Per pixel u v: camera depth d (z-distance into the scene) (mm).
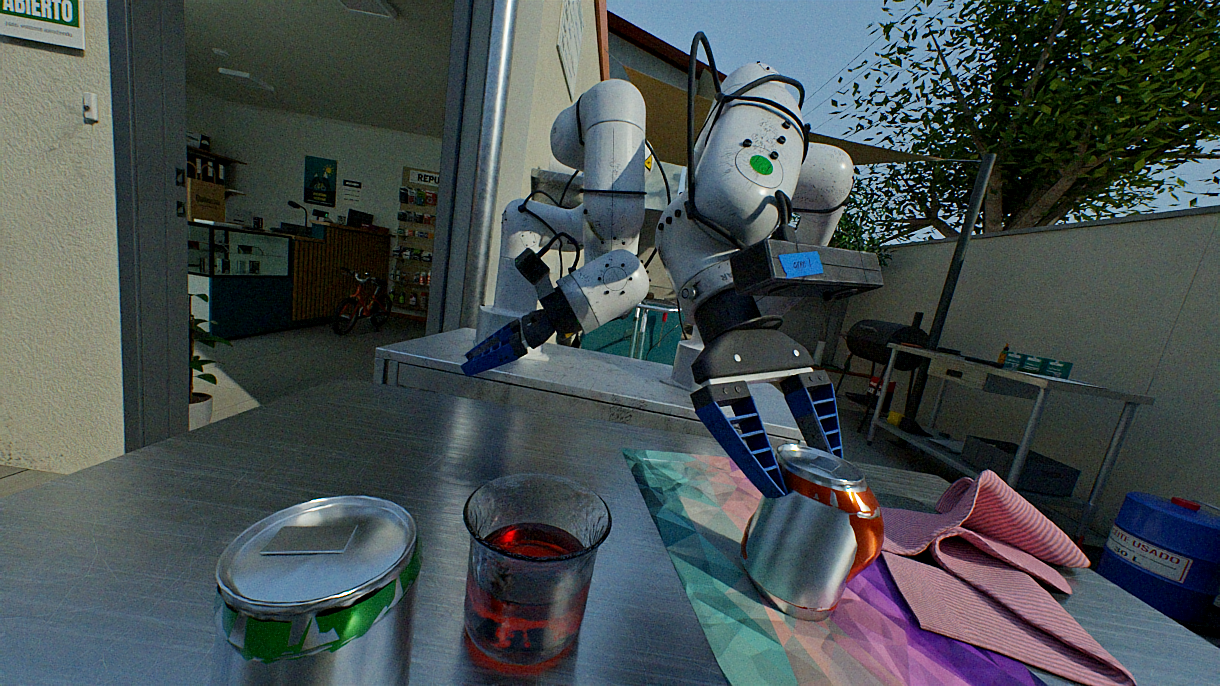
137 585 223
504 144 1334
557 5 1434
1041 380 2207
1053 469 2336
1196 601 1769
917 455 3485
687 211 309
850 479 270
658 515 370
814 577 266
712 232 308
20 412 1519
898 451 3506
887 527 410
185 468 327
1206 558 1742
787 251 248
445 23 2607
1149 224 2571
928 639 278
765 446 283
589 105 522
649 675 219
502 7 1193
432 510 325
